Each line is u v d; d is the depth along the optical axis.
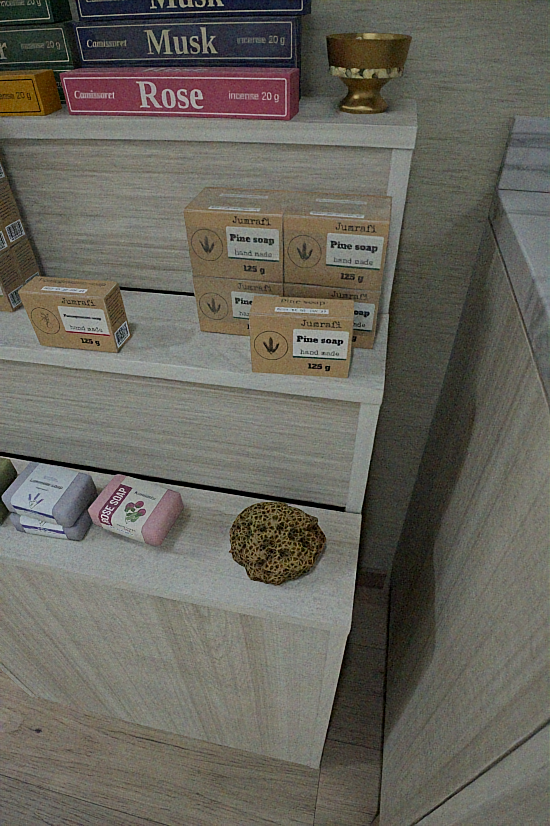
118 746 0.904
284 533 0.463
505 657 0.323
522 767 0.272
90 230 0.534
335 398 0.444
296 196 0.435
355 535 0.526
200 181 0.473
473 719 0.368
